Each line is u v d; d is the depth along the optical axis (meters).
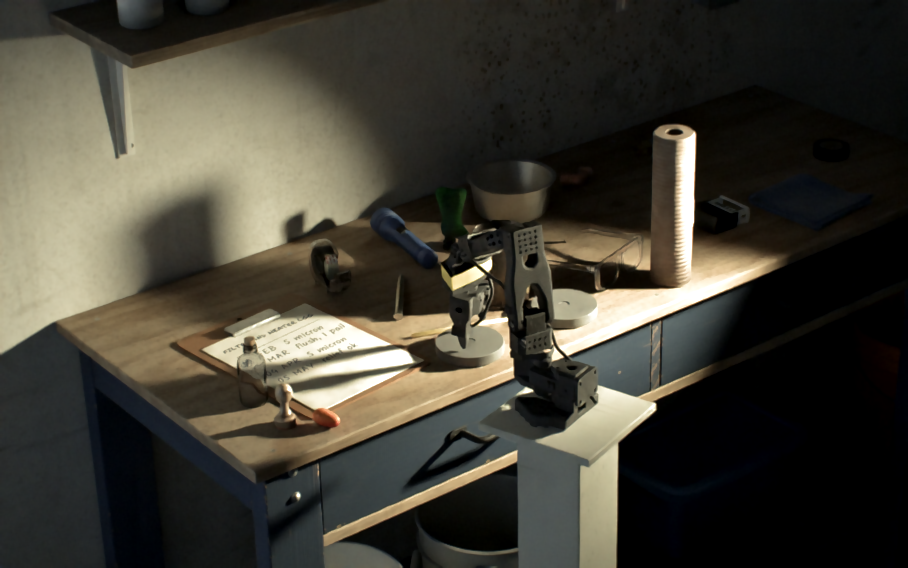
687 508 3.480
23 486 3.041
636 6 3.510
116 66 2.877
